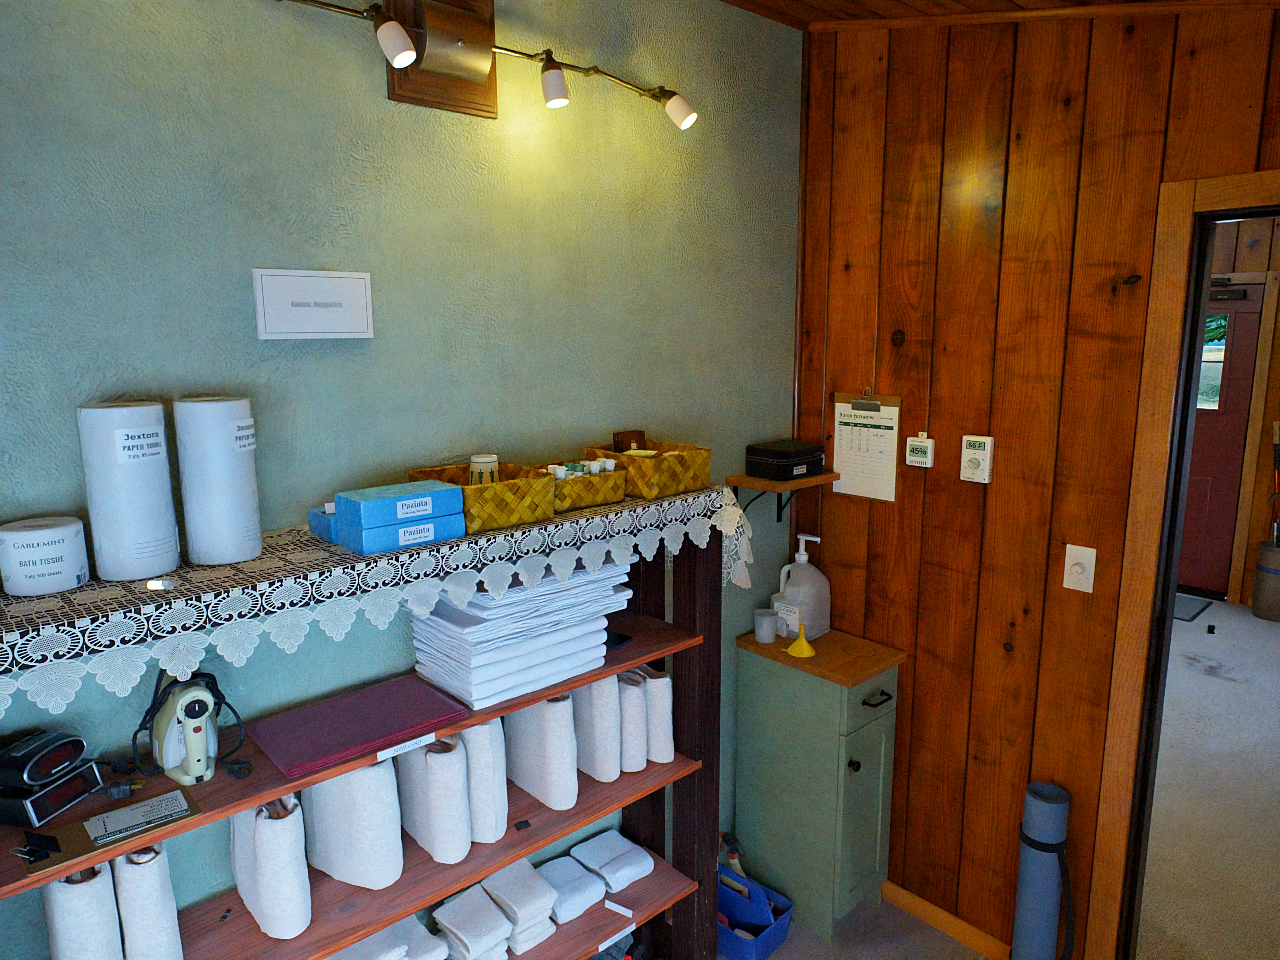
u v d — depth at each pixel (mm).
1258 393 5250
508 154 1892
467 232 1848
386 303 1743
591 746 2038
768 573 2732
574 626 1820
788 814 2548
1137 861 2146
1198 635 4920
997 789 2360
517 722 1988
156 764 1453
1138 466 1976
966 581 2353
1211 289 5381
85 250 1384
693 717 2109
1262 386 5231
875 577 2573
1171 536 1998
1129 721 2061
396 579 1487
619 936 2015
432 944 1803
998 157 2145
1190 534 5635
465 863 1737
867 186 2430
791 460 2449
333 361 1683
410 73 1683
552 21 1924
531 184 1942
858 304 2500
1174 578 2032
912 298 2370
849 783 2402
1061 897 2260
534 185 1948
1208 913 2605
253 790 1396
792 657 2457
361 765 1501
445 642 1732
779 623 2623
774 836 2603
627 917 2064
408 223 1753
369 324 1710
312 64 1585
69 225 1365
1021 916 2200
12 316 1330
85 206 1375
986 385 2242
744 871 2722
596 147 2053
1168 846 2939
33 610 1213
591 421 2152
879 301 2447
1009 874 2364
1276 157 1730
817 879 2494
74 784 1354
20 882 1171
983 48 2140
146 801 1355
